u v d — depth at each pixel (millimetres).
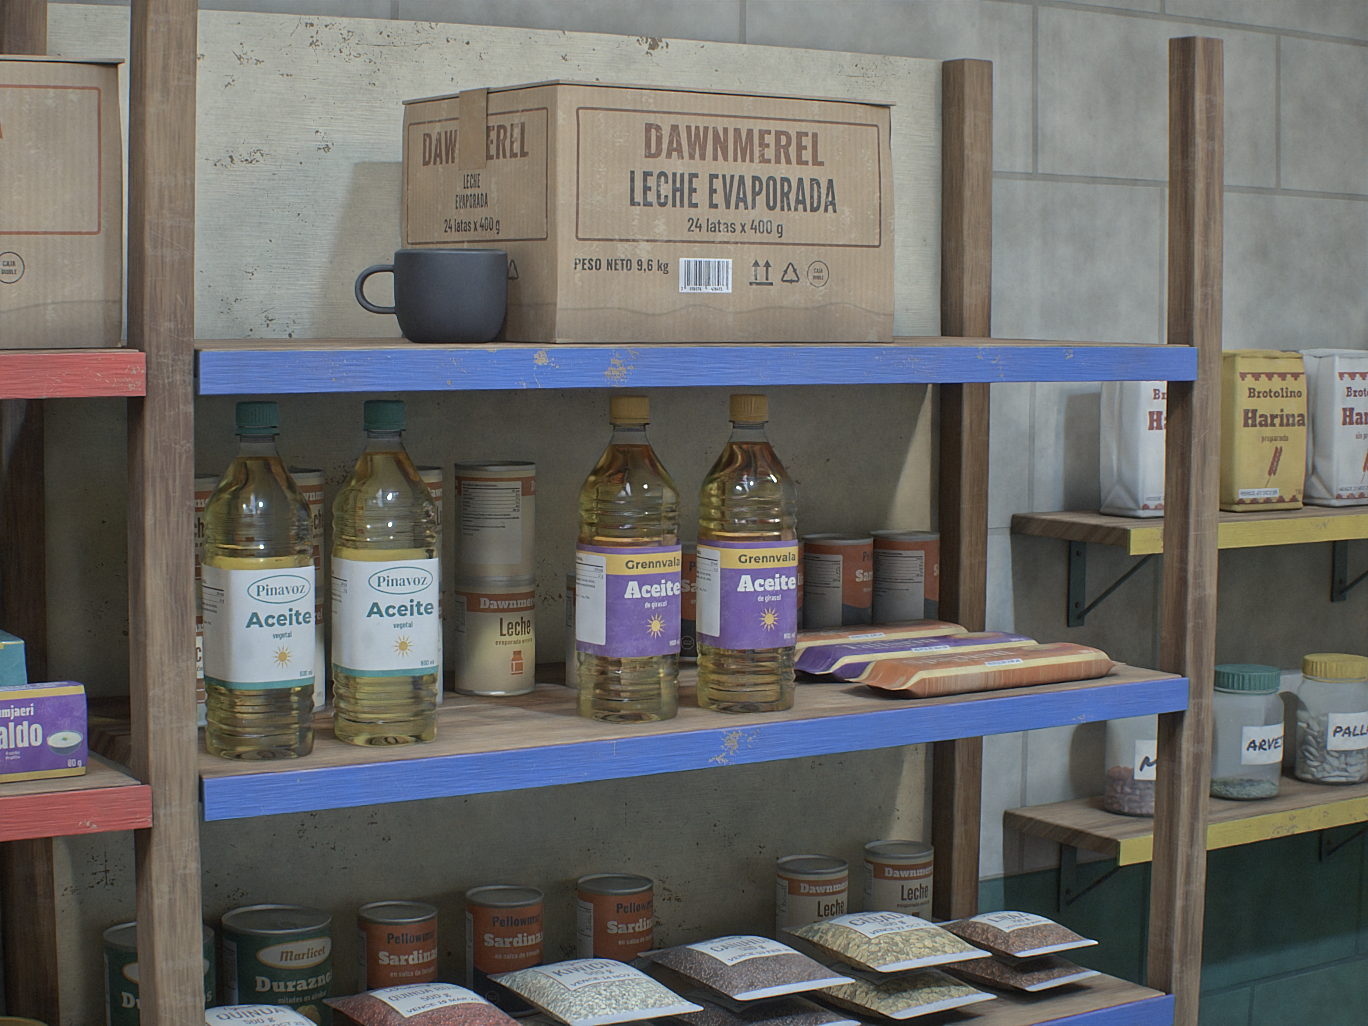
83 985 2217
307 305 2293
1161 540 2664
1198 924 2428
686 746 2074
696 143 2105
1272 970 3103
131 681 1850
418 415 2363
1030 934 2406
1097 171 2840
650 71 2473
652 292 2092
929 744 2727
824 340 2196
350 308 2317
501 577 2235
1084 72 2820
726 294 2133
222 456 2258
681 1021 2262
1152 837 2691
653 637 2104
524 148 2072
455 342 2033
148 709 1823
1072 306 2833
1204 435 2381
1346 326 3088
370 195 2319
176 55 1796
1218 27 2933
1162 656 2418
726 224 2128
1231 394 2819
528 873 2464
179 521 1825
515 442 2422
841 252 2197
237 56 2236
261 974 2187
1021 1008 2366
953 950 2312
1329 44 3041
